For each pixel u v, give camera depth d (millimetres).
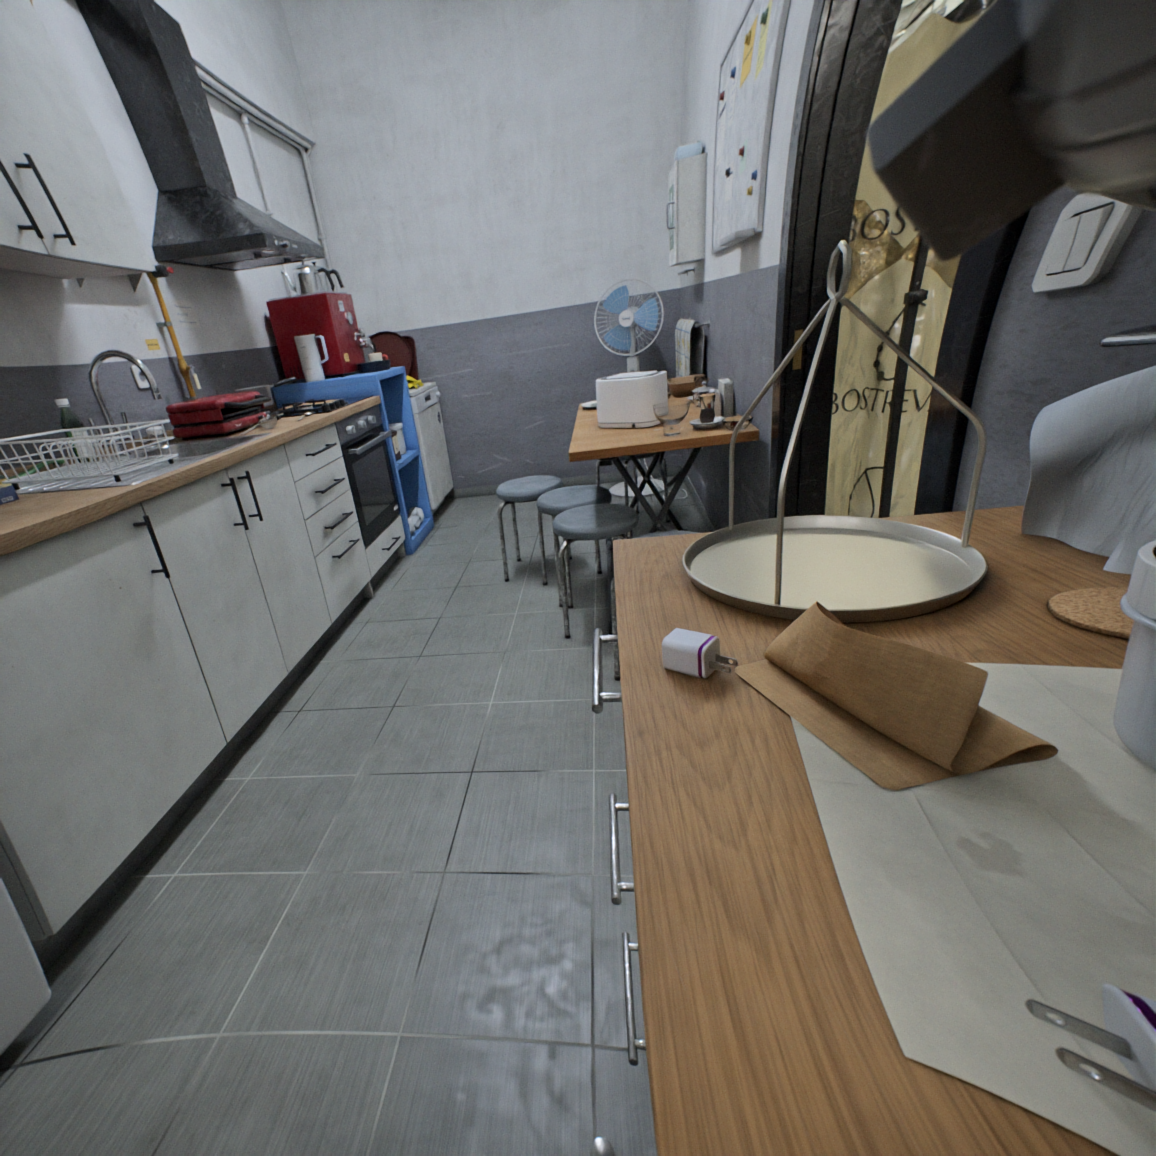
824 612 514
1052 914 321
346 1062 1171
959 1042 277
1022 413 843
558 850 1526
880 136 135
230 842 1711
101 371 2366
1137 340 638
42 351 2157
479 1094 1096
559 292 4221
